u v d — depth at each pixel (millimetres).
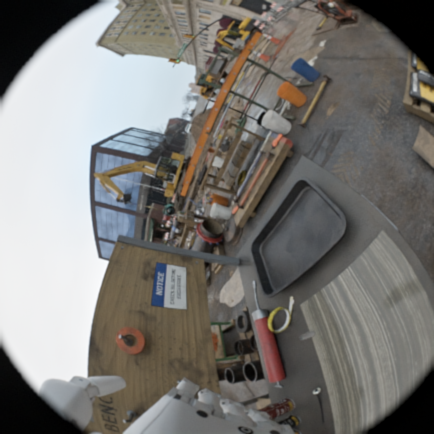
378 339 162
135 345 320
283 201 569
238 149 2907
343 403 110
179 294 585
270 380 328
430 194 366
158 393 248
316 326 342
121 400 167
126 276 535
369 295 238
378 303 208
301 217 522
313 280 415
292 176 612
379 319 187
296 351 361
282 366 362
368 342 182
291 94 1635
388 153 698
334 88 1166
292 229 551
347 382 157
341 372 194
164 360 356
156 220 19179
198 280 676
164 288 576
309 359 305
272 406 236
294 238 532
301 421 151
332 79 1163
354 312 258
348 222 351
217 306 2912
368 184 900
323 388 202
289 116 1973
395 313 155
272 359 381
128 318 417
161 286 577
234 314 2283
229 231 2849
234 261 847
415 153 449
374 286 234
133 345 351
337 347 251
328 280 367
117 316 401
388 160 707
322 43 1100
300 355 340
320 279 393
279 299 520
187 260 738
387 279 208
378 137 768
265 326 481
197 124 8363
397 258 197
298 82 1859
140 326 416
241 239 2708
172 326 469
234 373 773
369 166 888
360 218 316
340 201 386
